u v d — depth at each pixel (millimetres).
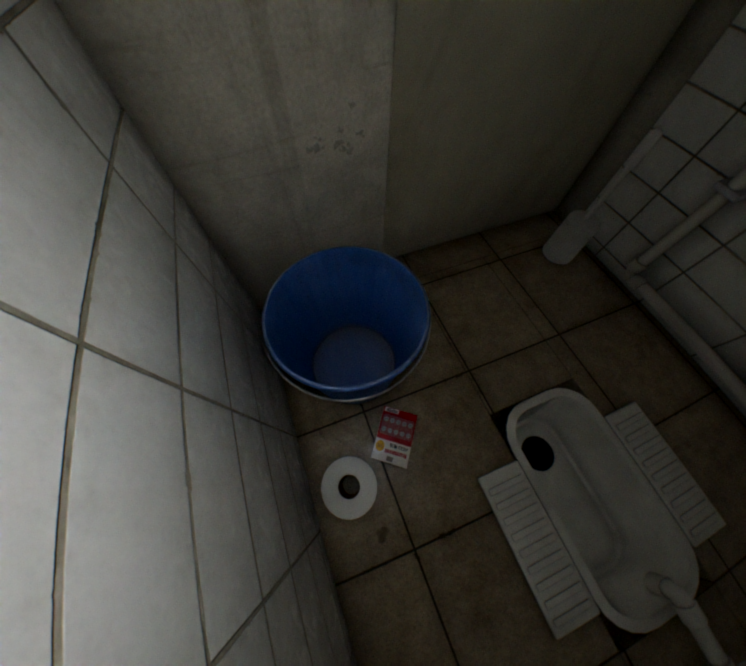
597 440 637
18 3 170
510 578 502
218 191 417
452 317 778
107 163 234
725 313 612
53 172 169
